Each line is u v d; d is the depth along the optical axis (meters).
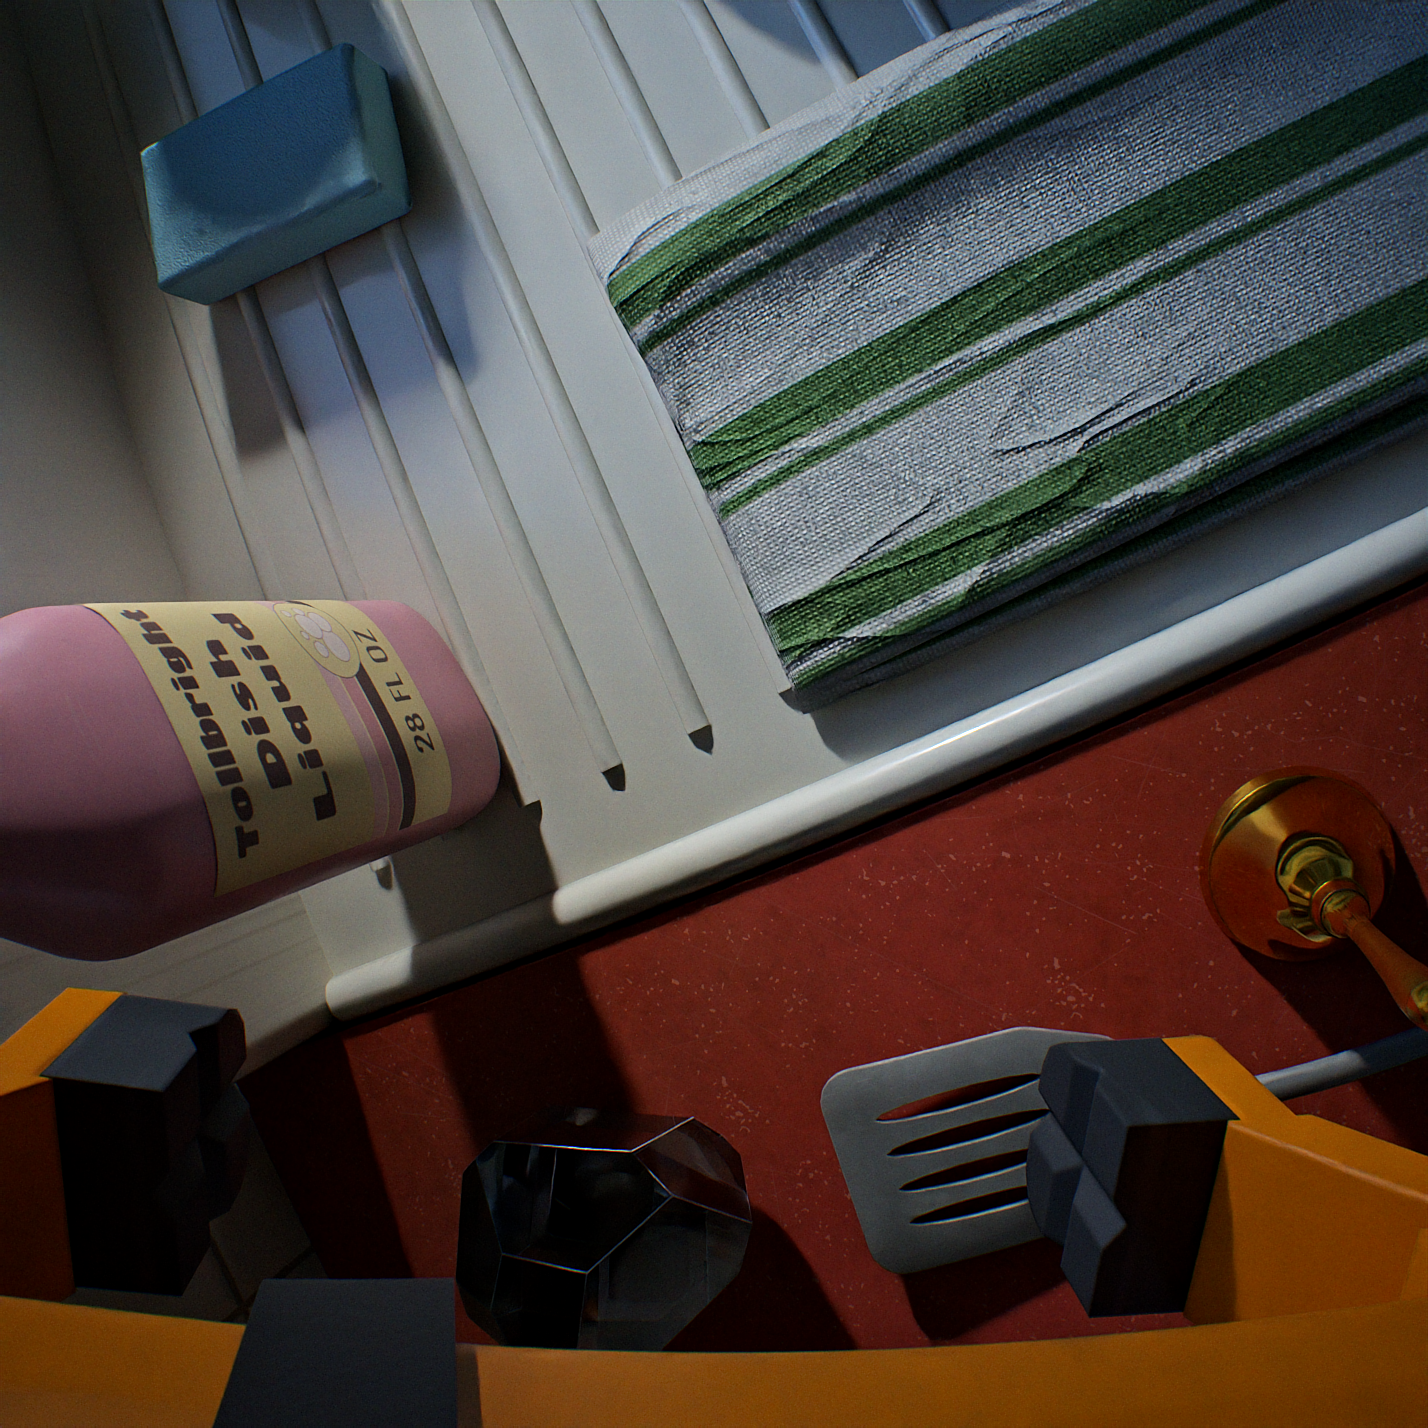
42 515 0.367
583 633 0.381
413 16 0.396
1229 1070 0.084
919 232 0.338
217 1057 0.080
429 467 0.395
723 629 0.368
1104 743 0.332
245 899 0.258
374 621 0.356
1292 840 0.289
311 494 0.405
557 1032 0.381
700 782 0.371
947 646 0.341
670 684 0.371
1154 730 0.328
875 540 0.343
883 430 0.344
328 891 0.411
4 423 0.365
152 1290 0.070
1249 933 0.310
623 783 0.378
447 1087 0.393
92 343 0.428
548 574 0.384
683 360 0.360
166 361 0.427
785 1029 0.359
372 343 0.401
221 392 0.420
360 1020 0.413
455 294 0.392
